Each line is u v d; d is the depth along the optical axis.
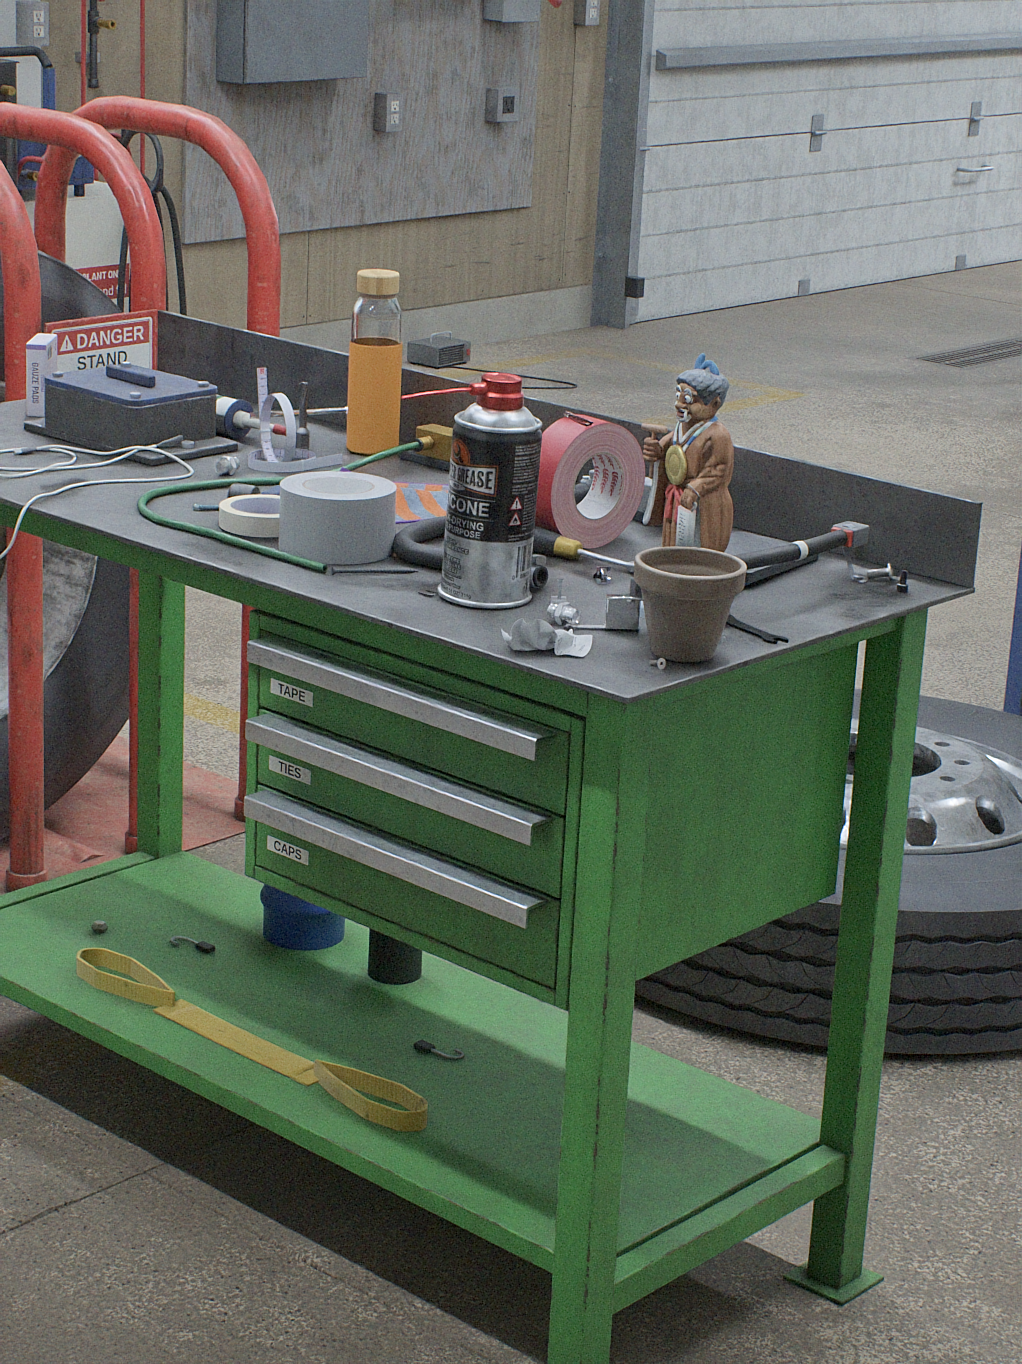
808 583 3.026
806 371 8.836
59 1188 3.452
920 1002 3.886
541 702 2.767
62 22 7.412
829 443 7.823
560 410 3.402
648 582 2.686
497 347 8.979
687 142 9.488
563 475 3.064
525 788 2.793
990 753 4.508
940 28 10.484
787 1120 3.315
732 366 8.858
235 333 3.786
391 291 3.458
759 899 3.043
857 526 3.037
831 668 3.038
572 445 3.061
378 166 8.433
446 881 2.852
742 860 2.997
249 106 7.972
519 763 2.792
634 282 9.300
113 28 7.388
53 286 4.307
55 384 3.501
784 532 3.201
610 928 2.747
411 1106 3.290
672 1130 3.276
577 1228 2.866
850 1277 3.305
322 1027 3.504
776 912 3.076
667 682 2.656
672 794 2.865
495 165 8.833
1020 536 6.892
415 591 2.921
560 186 9.127
